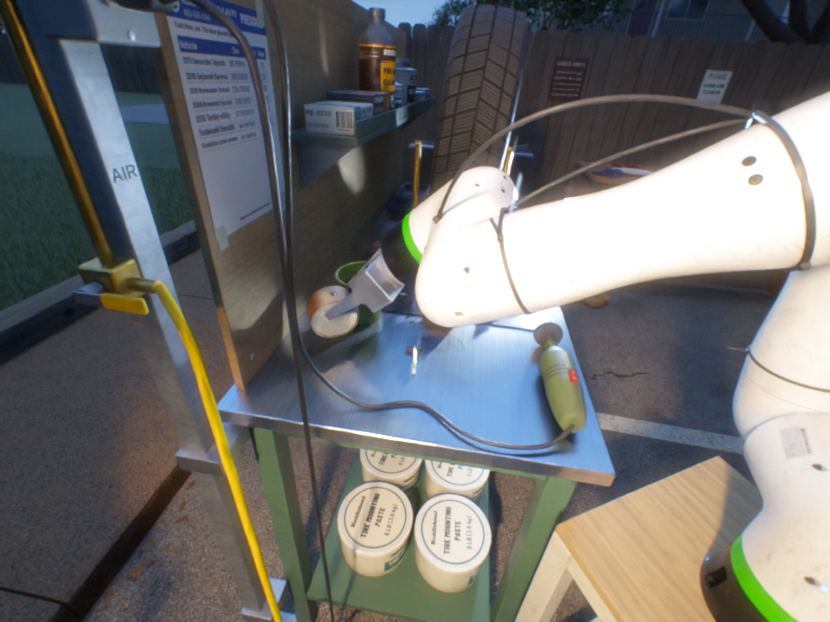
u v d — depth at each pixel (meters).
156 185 4.328
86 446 1.428
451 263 0.374
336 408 0.624
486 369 0.729
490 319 0.395
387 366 0.720
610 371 2.133
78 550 1.127
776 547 0.422
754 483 1.564
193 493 1.397
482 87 0.894
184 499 1.377
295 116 0.708
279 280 0.727
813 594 0.391
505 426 0.611
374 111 0.778
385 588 0.999
